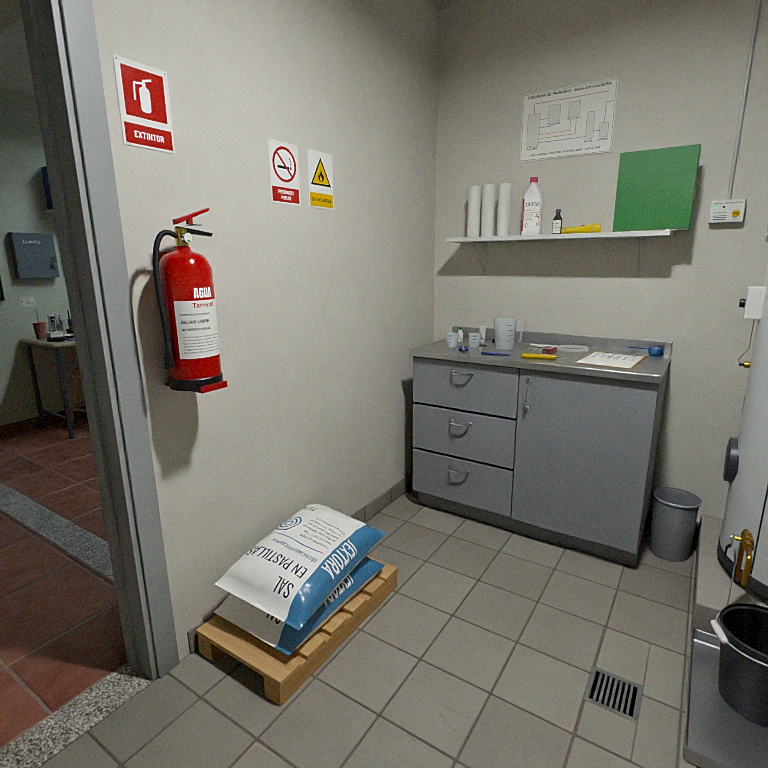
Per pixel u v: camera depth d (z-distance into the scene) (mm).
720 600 1721
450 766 1305
